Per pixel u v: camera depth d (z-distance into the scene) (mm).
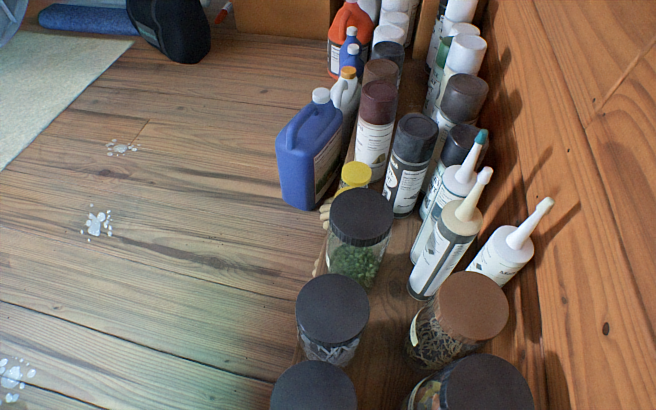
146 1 1197
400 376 501
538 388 336
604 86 318
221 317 763
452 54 612
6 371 680
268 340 735
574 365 289
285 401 298
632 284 247
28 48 1464
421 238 552
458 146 498
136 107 1201
